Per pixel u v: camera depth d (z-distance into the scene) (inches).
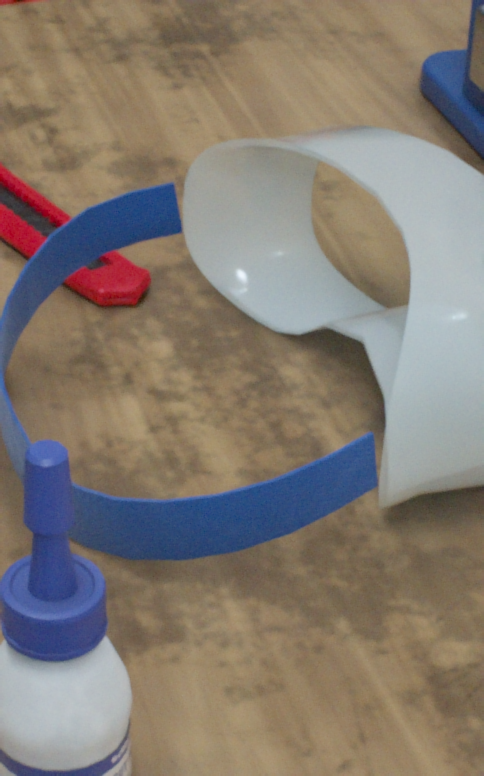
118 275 24.01
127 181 27.01
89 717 14.66
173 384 22.35
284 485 18.21
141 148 27.99
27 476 13.72
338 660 18.13
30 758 14.83
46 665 14.55
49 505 13.76
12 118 28.81
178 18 32.72
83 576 14.59
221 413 21.85
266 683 17.80
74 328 23.39
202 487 20.56
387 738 17.17
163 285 24.41
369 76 30.73
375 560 19.53
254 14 33.01
